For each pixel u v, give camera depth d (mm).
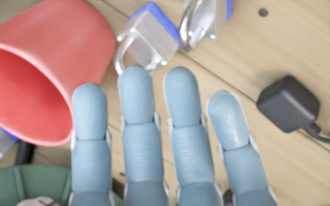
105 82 441
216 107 153
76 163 173
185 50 281
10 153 629
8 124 383
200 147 170
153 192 170
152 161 176
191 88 166
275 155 419
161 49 340
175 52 379
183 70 167
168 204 171
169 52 345
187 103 167
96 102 170
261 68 355
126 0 360
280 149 411
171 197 543
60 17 345
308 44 324
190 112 169
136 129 177
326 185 421
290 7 309
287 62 341
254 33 335
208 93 397
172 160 489
